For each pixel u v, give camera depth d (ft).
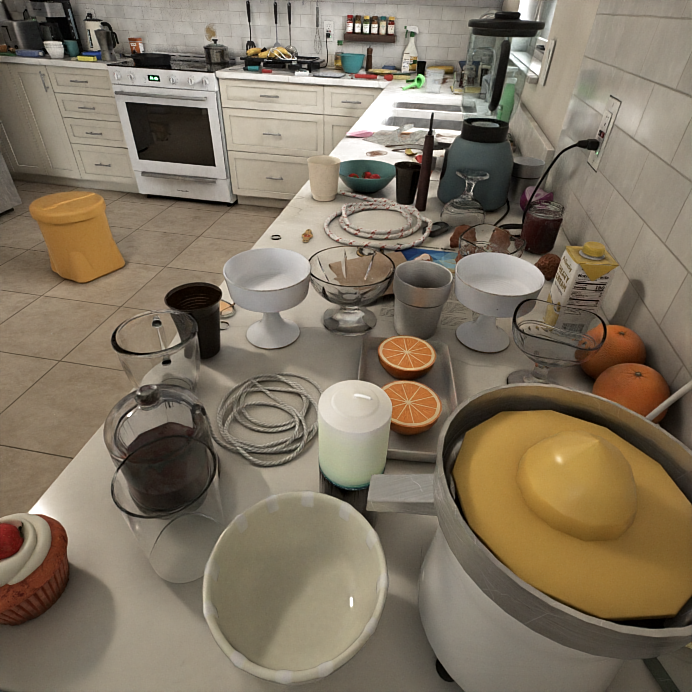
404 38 10.479
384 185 3.740
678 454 0.924
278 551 1.190
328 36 10.658
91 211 7.861
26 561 1.078
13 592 1.050
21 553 1.074
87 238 8.024
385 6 10.205
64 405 5.861
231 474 1.519
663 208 1.955
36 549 1.102
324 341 2.129
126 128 10.777
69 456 5.222
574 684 0.873
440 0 9.962
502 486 0.875
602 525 0.772
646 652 0.683
